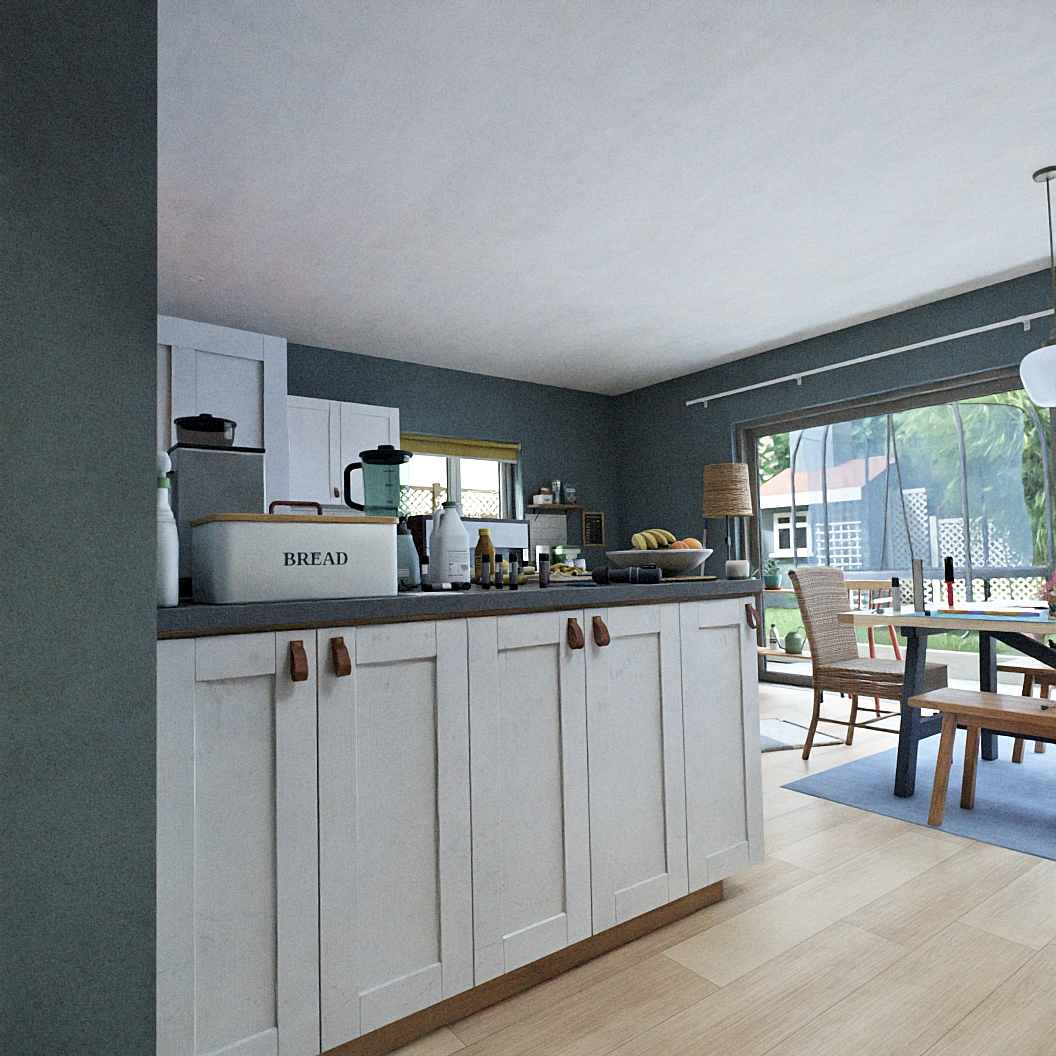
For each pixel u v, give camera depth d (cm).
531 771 162.3
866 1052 141.5
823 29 219.6
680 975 169.3
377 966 138.4
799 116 262.6
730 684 205.2
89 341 87.0
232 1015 122.6
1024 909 196.8
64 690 83.7
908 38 224.3
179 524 155.3
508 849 157.6
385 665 142.6
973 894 206.2
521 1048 145.0
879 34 222.3
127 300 89.7
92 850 84.5
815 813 274.6
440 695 148.6
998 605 301.8
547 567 185.8
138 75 91.7
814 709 346.3
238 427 309.2
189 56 224.9
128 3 91.5
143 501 89.6
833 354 512.8
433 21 212.8
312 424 483.3
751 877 220.6
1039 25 220.1
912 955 175.5
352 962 134.6
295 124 260.5
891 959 173.9
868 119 265.4
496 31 217.4
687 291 430.6
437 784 147.6
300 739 131.0
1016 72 241.3
